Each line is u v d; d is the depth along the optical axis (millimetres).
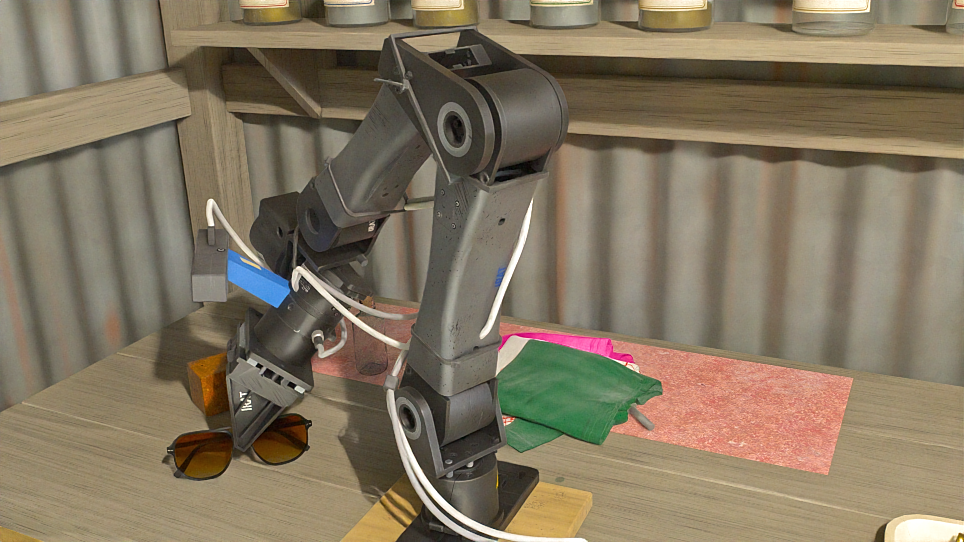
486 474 790
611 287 1281
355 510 888
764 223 1174
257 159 1488
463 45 720
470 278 714
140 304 1430
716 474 923
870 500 872
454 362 737
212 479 947
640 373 1126
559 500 863
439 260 710
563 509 850
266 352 890
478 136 621
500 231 699
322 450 992
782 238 1162
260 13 1203
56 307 1288
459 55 700
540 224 1314
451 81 628
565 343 1170
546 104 647
